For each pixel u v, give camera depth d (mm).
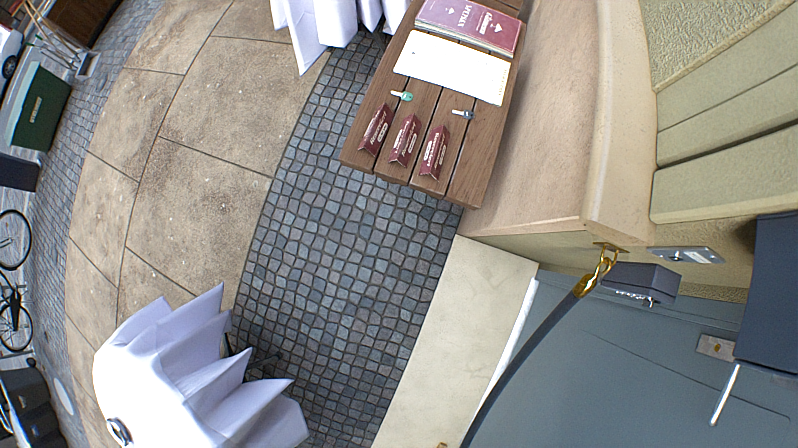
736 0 77
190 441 468
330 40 914
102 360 477
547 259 998
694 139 185
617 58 273
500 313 1233
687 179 190
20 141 823
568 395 701
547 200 471
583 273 882
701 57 161
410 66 696
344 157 677
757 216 104
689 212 182
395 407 1188
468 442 675
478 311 1233
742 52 100
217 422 553
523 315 1226
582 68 436
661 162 240
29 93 765
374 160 677
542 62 703
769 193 85
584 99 411
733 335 254
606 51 280
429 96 692
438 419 1183
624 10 281
